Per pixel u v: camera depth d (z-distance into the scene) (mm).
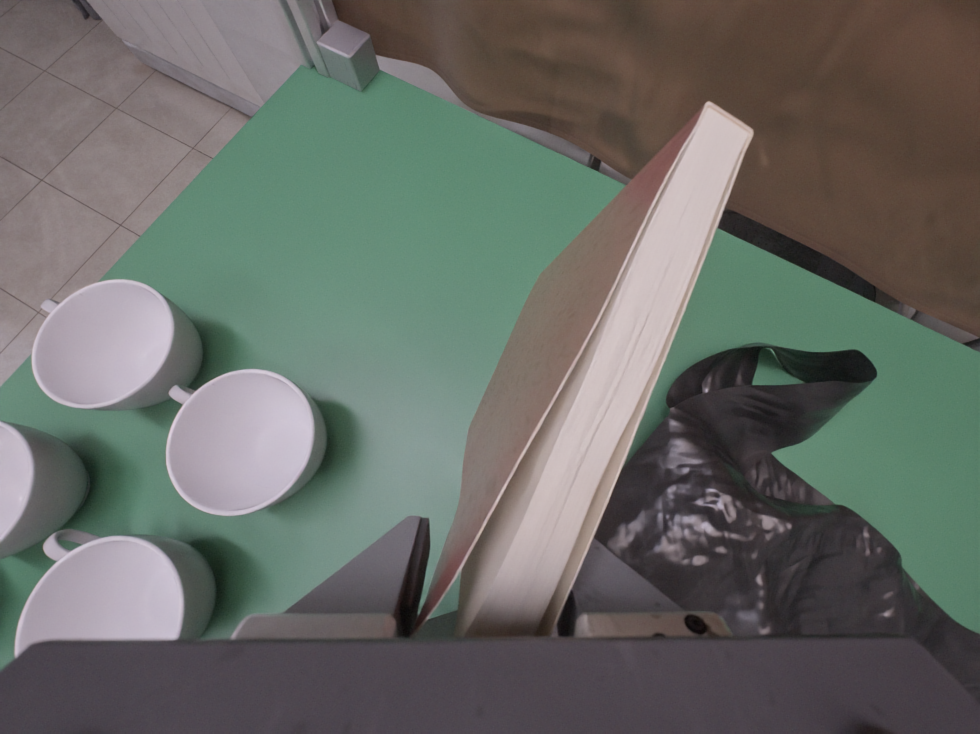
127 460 312
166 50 1164
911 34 223
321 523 302
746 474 313
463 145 394
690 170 66
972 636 282
